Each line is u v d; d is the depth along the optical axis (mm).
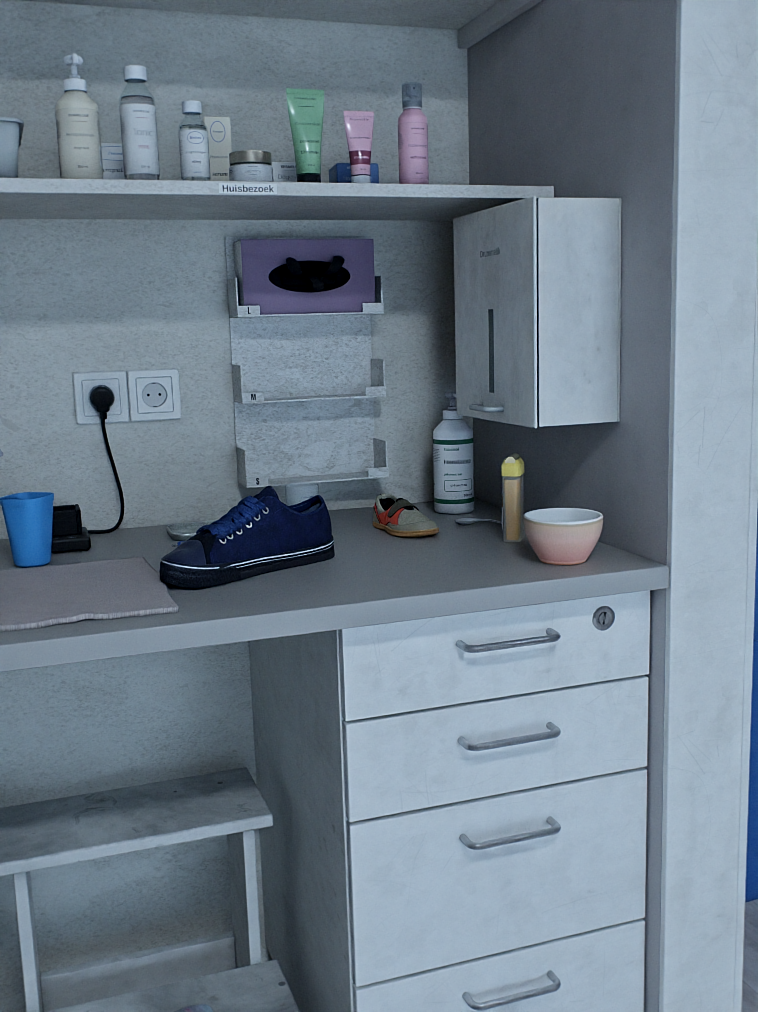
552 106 1550
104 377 1689
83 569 1425
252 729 1876
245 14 1674
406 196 1488
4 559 1526
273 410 1792
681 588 1370
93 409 1692
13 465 1673
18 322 1643
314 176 1502
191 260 1715
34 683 1737
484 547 1507
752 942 2052
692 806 1431
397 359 1858
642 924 1487
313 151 1497
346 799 1316
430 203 1577
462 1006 1408
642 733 1436
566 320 1396
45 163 1620
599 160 1441
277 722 1670
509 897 1406
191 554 1318
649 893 1479
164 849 1856
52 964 1821
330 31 1731
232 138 1706
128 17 1627
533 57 1592
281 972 1592
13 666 1107
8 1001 1805
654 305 1346
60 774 1774
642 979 1503
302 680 1480
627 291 1402
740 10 1268
